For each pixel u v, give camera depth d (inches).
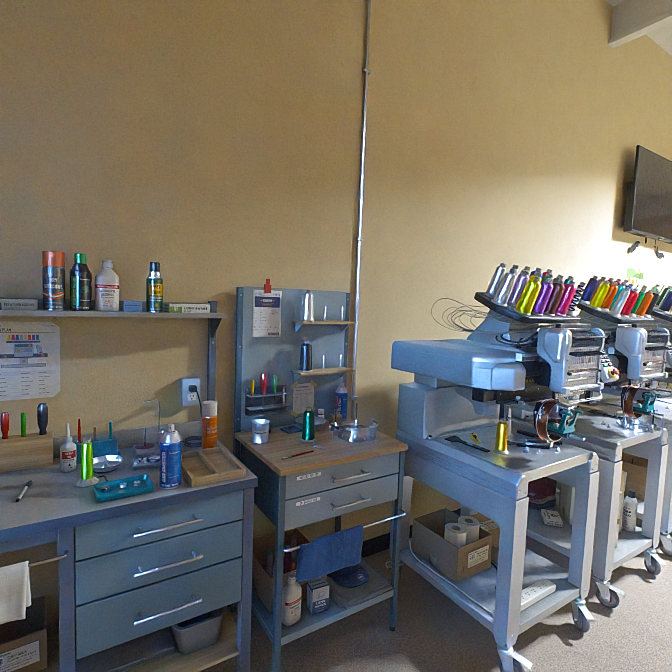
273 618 62.35
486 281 111.57
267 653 69.27
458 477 71.86
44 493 50.84
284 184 78.55
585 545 75.35
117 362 65.97
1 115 56.08
